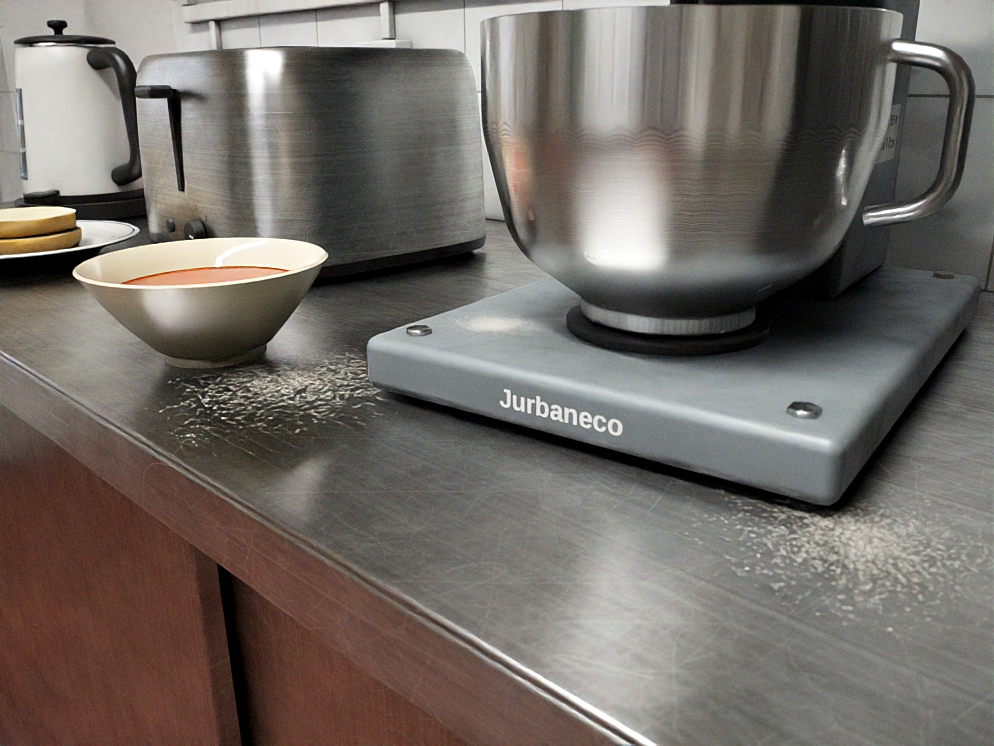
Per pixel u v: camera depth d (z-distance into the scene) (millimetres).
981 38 647
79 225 933
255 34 1311
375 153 723
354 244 728
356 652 319
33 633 844
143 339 506
